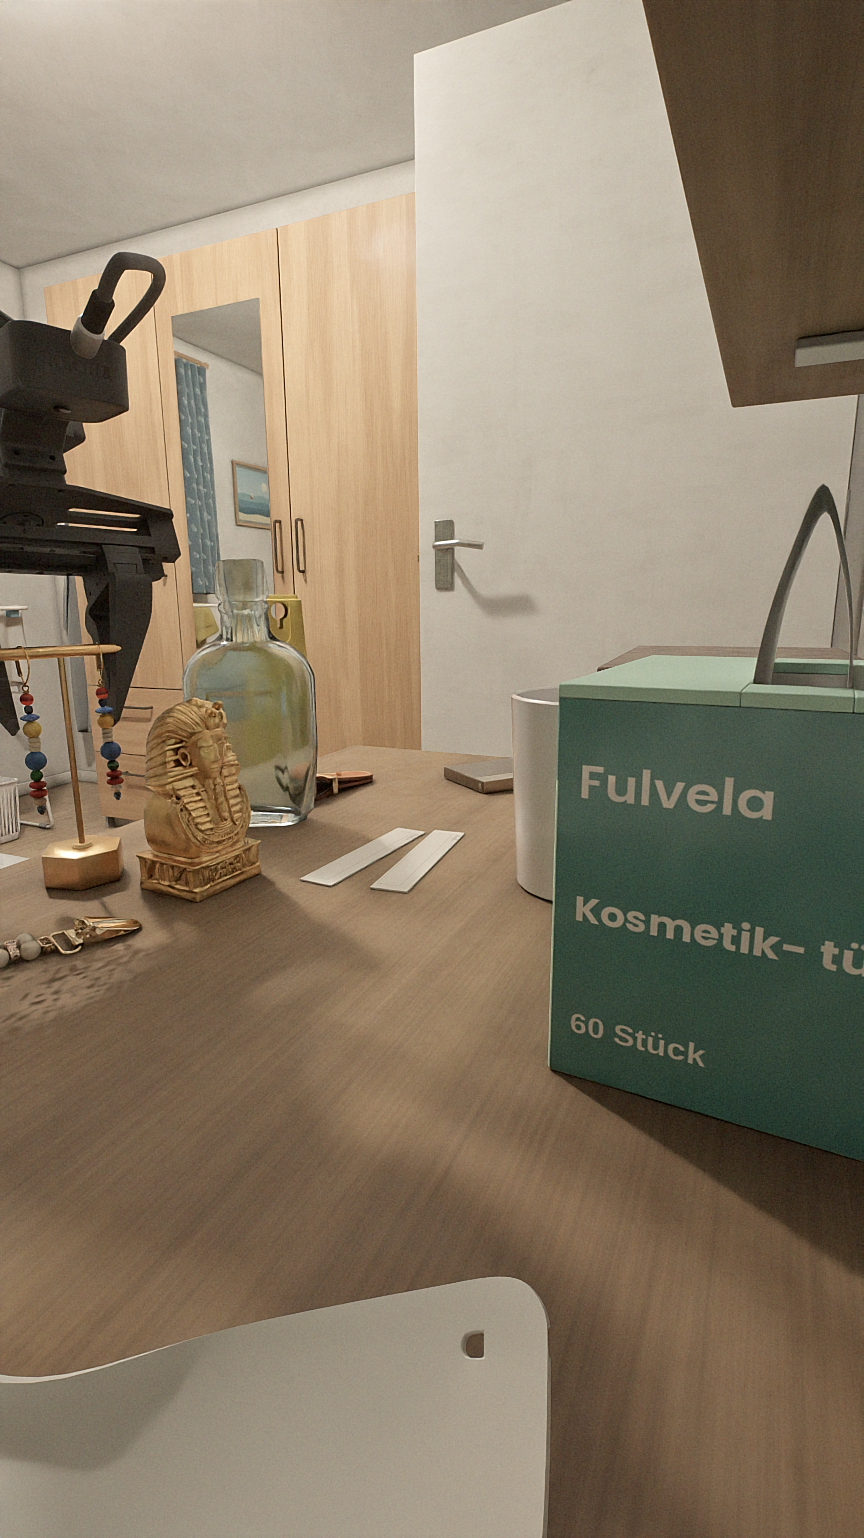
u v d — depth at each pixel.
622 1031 0.213
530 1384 0.097
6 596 3.479
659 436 1.461
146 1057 0.236
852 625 0.192
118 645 0.386
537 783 0.343
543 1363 0.097
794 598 1.421
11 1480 0.104
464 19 1.967
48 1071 0.229
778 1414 0.131
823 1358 0.140
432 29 2.000
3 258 3.292
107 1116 0.209
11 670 2.804
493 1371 0.099
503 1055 0.235
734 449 1.412
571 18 1.379
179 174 2.663
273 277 2.262
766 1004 0.192
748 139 0.137
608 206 1.416
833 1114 0.189
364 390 2.215
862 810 0.172
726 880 0.190
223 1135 0.201
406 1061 0.232
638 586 1.534
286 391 2.322
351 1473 0.099
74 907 0.353
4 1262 0.162
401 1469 0.097
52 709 3.754
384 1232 0.169
